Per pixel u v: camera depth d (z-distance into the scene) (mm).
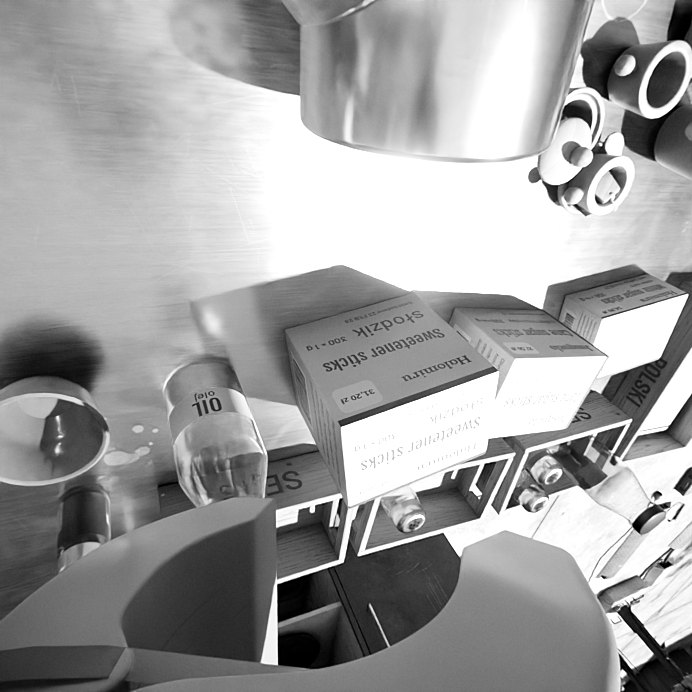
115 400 403
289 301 418
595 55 407
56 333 354
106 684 60
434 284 473
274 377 456
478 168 422
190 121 315
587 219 509
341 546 544
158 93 300
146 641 82
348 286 434
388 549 1912
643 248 572
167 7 279
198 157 329
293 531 582
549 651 67
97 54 278
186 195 339
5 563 449
